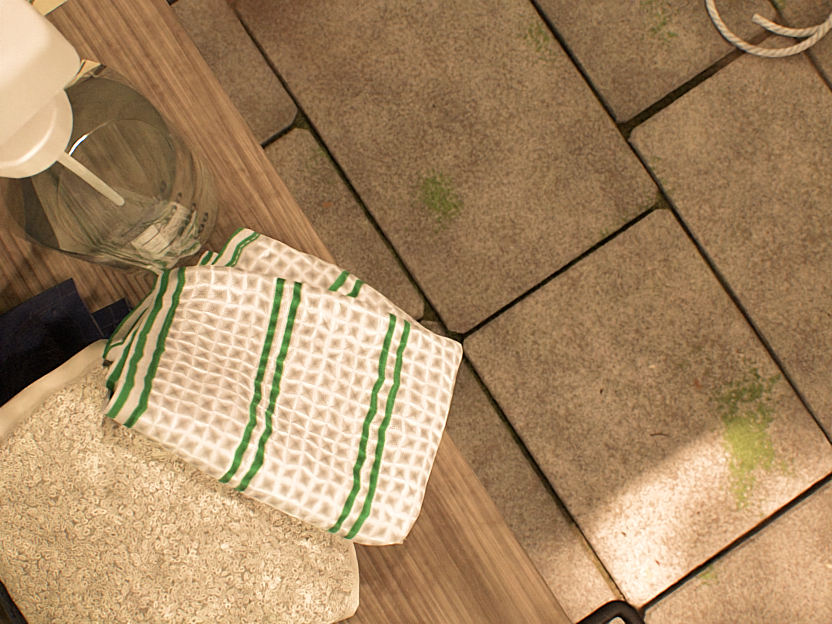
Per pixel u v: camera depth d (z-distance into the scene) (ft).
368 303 1.559
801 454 4.340
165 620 1.377
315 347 1.520
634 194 4.419
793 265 4.397
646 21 4.471
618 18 4.472
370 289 1.596
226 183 1.642
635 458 4.341
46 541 1.389
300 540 1.485
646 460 4.340
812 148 4.431
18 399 1.408
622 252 4.402
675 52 4.461
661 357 4.370
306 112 4.449
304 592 1.411
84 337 1.578
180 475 1.416
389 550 1.602
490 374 4.367
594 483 4.334
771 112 4.443
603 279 4.394
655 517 4.324
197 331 1.481
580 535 4.380
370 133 4.441
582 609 4.299
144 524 1.390
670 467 4.338
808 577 4.307
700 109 4.445
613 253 4.401
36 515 1.394
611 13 4.474
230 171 1.644
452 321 4.384
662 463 4.339
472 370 4.435
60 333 1.579
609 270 4.397
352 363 1.523
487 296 4.391
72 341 1.561
